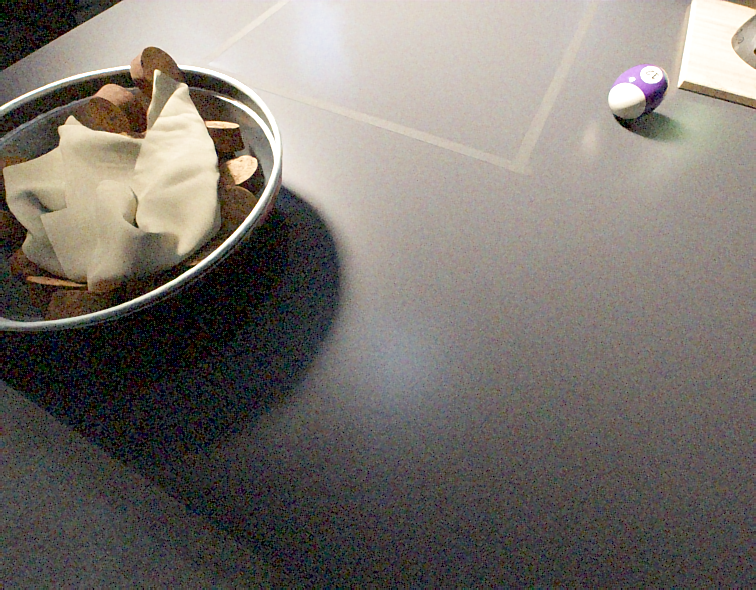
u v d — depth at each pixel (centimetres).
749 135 41.1
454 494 24.0
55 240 27.8
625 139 40.8
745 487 24.1
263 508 23.7
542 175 38.1
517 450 25.3
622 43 50.5
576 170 38.4
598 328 29.7
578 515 23.4
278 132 29.1
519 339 29.3
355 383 27.6
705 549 22.5
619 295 31.2
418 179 37.8
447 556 22.4
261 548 22.6
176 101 31.0
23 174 31.2
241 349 29.0
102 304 24.3
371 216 35.4
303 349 29.0
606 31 52.0
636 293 31.3
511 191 37.0
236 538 22.9
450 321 30.1
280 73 47.1
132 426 26.2
